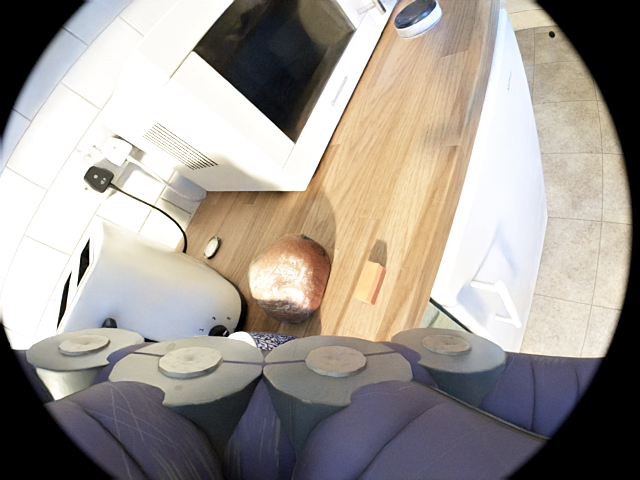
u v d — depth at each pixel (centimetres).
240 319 35.2
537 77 121.9
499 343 54.7
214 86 29.1
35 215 47.5
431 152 29.7
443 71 34.4
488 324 45.0
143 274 28.0
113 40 52.6
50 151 48.2
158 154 53.0
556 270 86.2
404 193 29.6
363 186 34.2
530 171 59.1
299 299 27.6
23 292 46.6
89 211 54.3
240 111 31.5
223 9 28.5
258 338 24.6
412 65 39.3
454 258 30.5
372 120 39.3
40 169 47.3
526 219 59.9
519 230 54.9
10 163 43.1
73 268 37.6
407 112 35.3
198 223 64.0
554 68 116.9
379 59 46.2
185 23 26.1
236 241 48.3
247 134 32.4
